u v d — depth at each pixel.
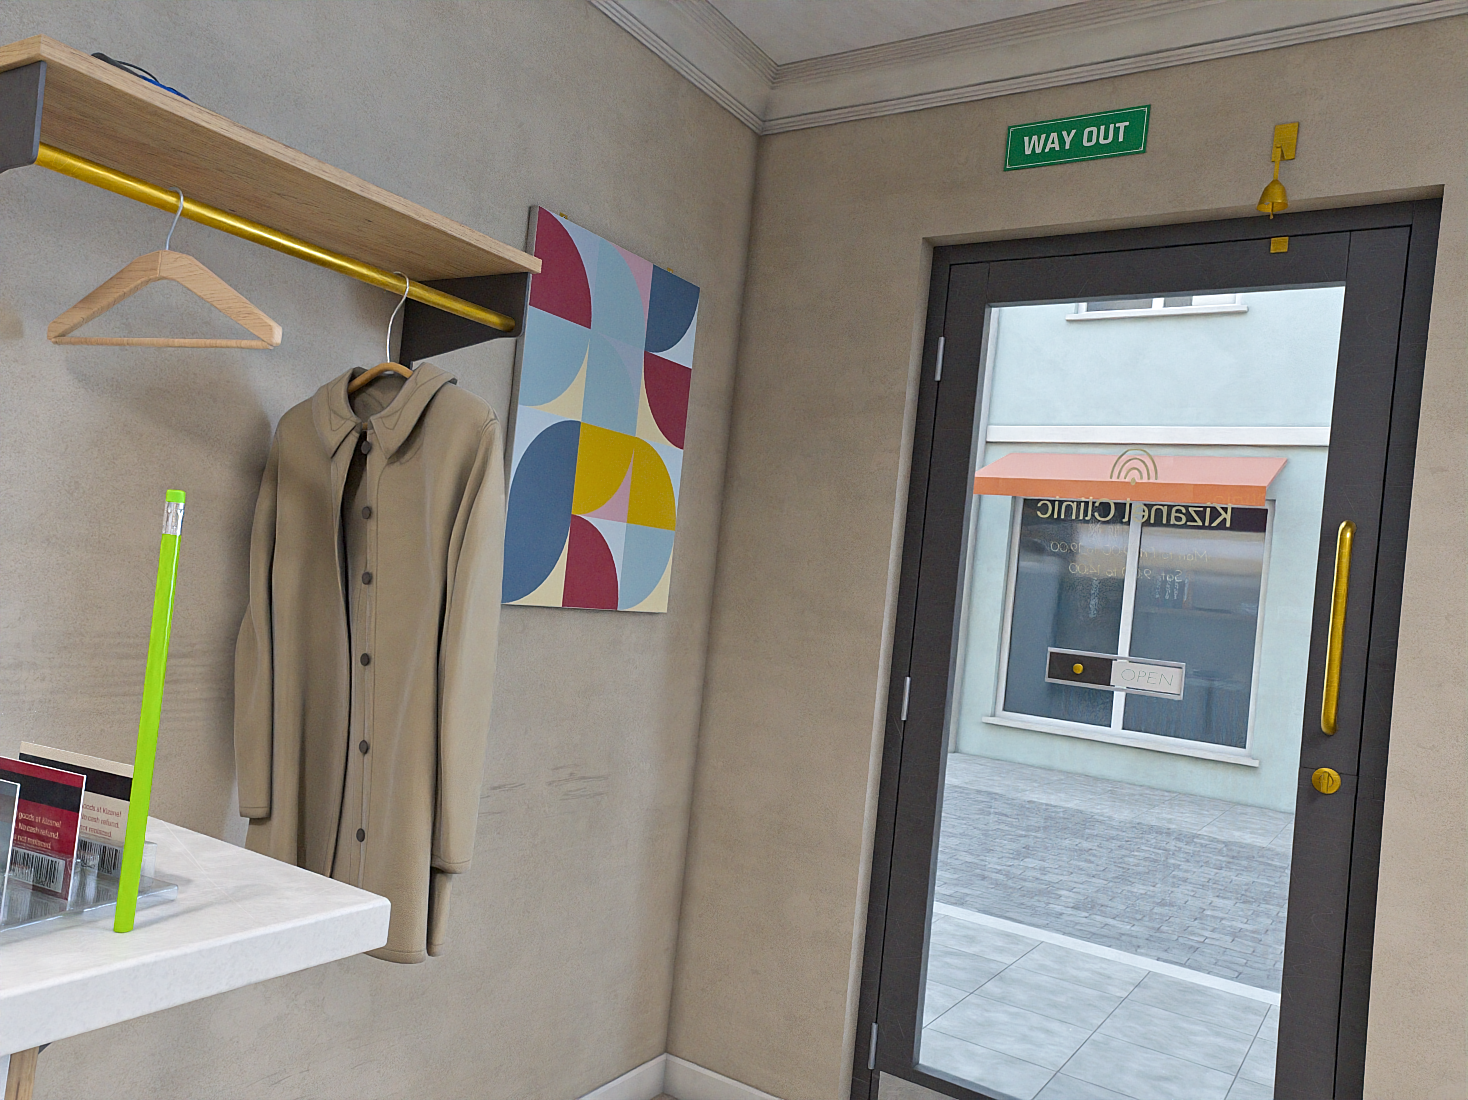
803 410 2.692
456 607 1.418
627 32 2.361
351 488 1.616
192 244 1.599
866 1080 2.553
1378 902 1.986
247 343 1.222
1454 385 1.981
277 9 1.686
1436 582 1.973
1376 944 1.984
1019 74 2.436
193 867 0.575
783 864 2.631
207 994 0.476
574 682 2.371
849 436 2.618
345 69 1.790
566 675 2.348
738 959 2.679
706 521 2.749
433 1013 2.104
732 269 2.762
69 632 1.498
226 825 1.712
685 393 2.595
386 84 1.858
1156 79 2.298
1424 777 1.963
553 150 2.199
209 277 1.260
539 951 2.344
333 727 1.639
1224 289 2.268
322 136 1.763
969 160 2.506
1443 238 2.008
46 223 1.440
